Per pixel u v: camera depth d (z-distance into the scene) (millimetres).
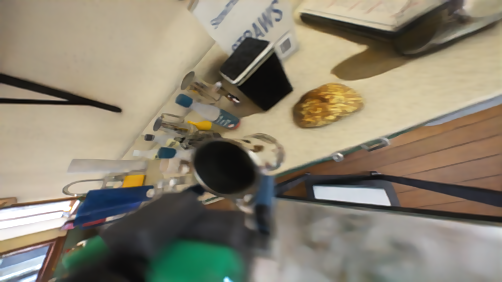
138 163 712
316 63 266
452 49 159
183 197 57
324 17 263
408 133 742
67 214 1805
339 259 148
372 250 135
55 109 437
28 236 2291
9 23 257
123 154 817
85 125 532
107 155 776
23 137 499
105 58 351
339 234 153
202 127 439
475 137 609
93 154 727
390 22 190
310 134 237
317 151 222
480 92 139
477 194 225
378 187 584
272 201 85
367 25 208
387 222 133
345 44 241
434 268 111
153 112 575
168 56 391
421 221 121
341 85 200
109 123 559
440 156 655
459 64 153
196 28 350
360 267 137
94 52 334
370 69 206
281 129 276
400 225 128
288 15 233
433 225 117
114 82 414
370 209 148
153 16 306
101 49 332
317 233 166
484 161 580
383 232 133
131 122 591
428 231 118
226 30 227
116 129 603
